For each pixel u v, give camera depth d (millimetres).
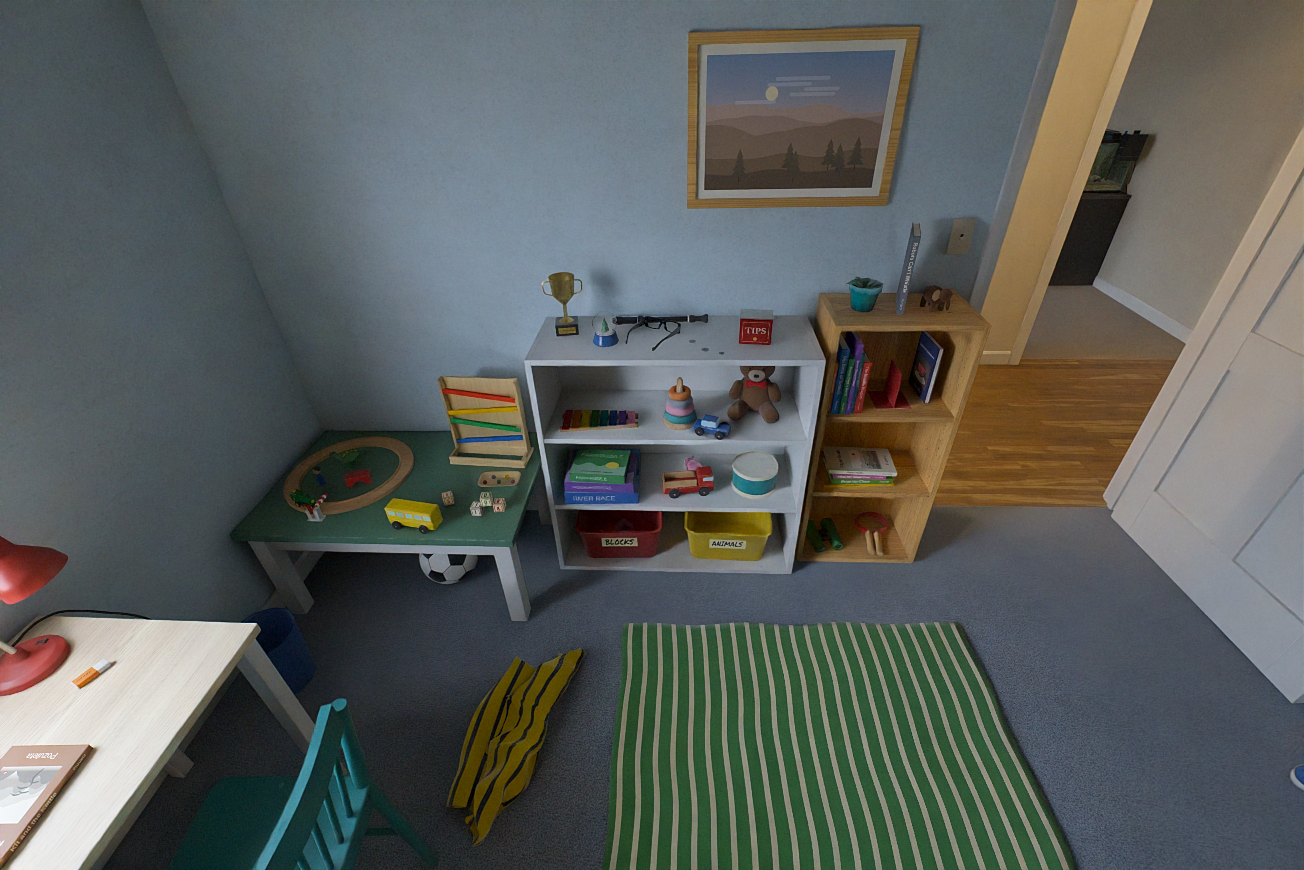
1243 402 1884
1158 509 2208
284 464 2188
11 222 1283
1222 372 1938
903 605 2109
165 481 1682
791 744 1700
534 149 1751
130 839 1537
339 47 1623
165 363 1679
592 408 2090
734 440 1901
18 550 1075
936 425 2026
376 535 1861
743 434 1927
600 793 1609
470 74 1645
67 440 1409
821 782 1610
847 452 2173
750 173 1748
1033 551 2307
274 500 2021
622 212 1844
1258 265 1808
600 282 1982
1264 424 1820
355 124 1736
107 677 1188
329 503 1981
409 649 2012
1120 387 3334
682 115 1677
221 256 1879
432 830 1542
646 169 1767
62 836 943
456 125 1724
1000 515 2484
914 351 2040
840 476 2097
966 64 1568
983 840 1477
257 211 1902
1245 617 1884
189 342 1761
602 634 2043
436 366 2209
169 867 1095
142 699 1145
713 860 1460
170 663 1213
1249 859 1428
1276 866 1413
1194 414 2046
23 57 1300
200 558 1807
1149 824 1501
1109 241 4457
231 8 1581
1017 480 2673
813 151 1704
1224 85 3501
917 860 1446
